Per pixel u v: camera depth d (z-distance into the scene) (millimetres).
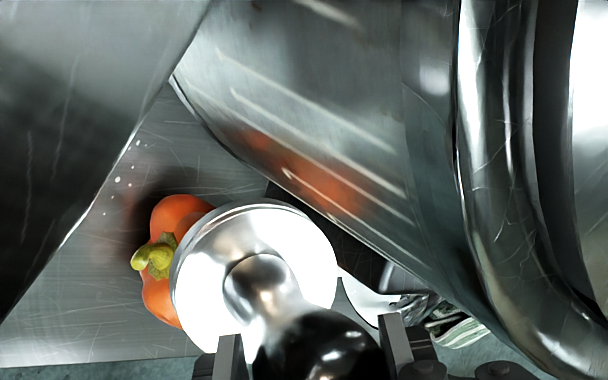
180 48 144
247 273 318
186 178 618
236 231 322
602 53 282
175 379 1796
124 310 631
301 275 336
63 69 121
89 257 598
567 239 353
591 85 287
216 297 328
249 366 1900
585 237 322
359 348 265
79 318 612
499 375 233
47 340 603
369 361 264
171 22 137
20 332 589
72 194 140
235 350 270
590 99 290
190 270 321
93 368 1670
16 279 141
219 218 322
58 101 124
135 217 606
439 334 821
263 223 324
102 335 628
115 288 619
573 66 285
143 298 585
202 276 323
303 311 279
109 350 636
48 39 114
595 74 285
